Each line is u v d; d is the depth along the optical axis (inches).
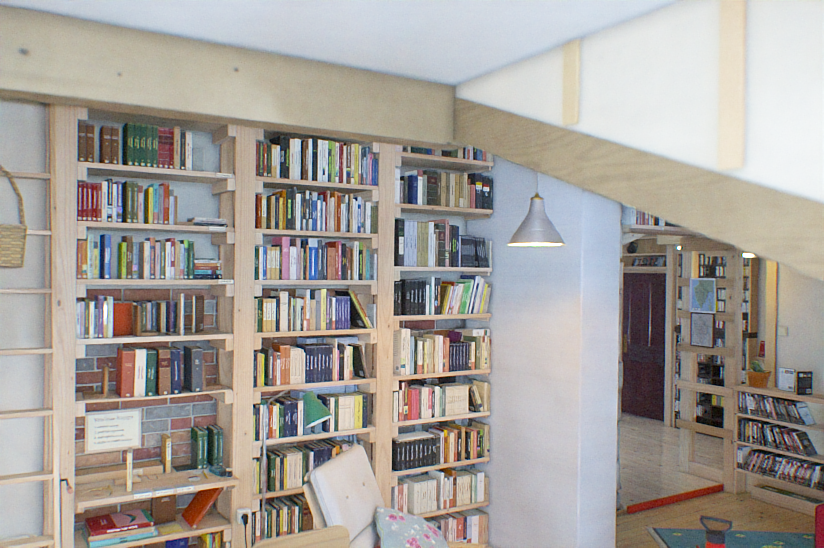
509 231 186.50
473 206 188.37
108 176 152.70
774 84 61.30
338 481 128.88
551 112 85.10
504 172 188.22
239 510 154.69
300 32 80.10
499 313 189.48
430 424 189.86
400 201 176.73
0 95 75.78
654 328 354.48
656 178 71.40
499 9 72.32
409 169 192.34
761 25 62.36
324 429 167.83
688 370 259.46
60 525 118.05
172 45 81.41
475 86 98.13
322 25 77.71
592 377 168.46
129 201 143.44
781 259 60.26
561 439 171.07
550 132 84.66
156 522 153.78
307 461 166.40
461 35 80.44
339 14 74.30
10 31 72.95
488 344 191.66
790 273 256.82
